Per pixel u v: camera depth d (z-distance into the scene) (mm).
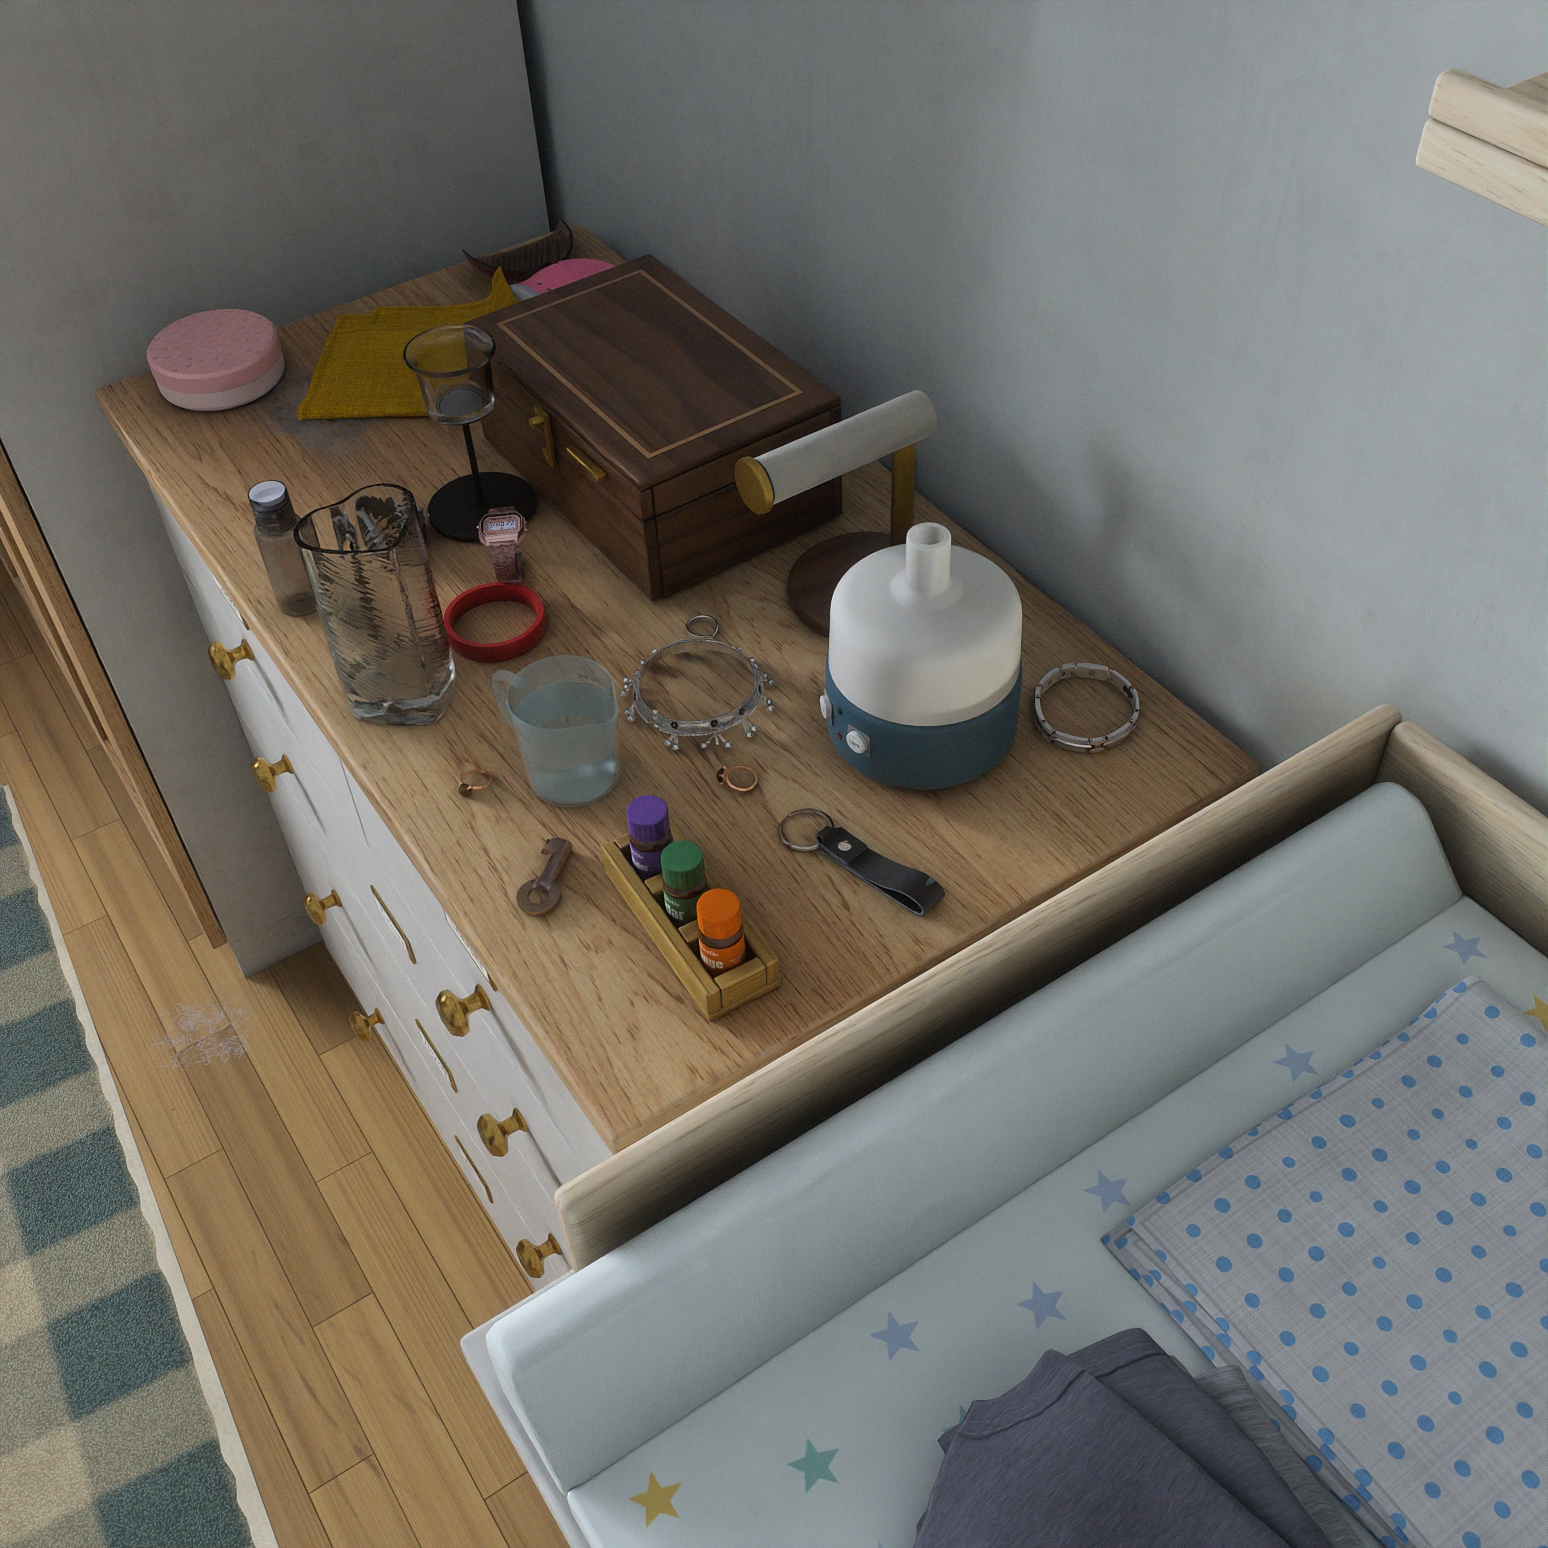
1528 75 709
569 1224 721
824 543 1188
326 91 1429
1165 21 869
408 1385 1662
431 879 1001
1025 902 970
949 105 1052
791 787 1040
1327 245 842
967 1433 659
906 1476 679
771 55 1202
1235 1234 741
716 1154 755
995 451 1178
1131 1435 635
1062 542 1156
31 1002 2012
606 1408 689
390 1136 1865
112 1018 1995
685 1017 920
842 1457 686
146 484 1555
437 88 1484
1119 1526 614
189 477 1300
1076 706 1081
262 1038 1966
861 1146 743
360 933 1582
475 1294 1727
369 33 1420
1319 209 836
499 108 1530
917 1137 751
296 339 1439
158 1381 1670
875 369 1268
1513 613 843
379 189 1511
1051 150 989
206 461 1315
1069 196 993
